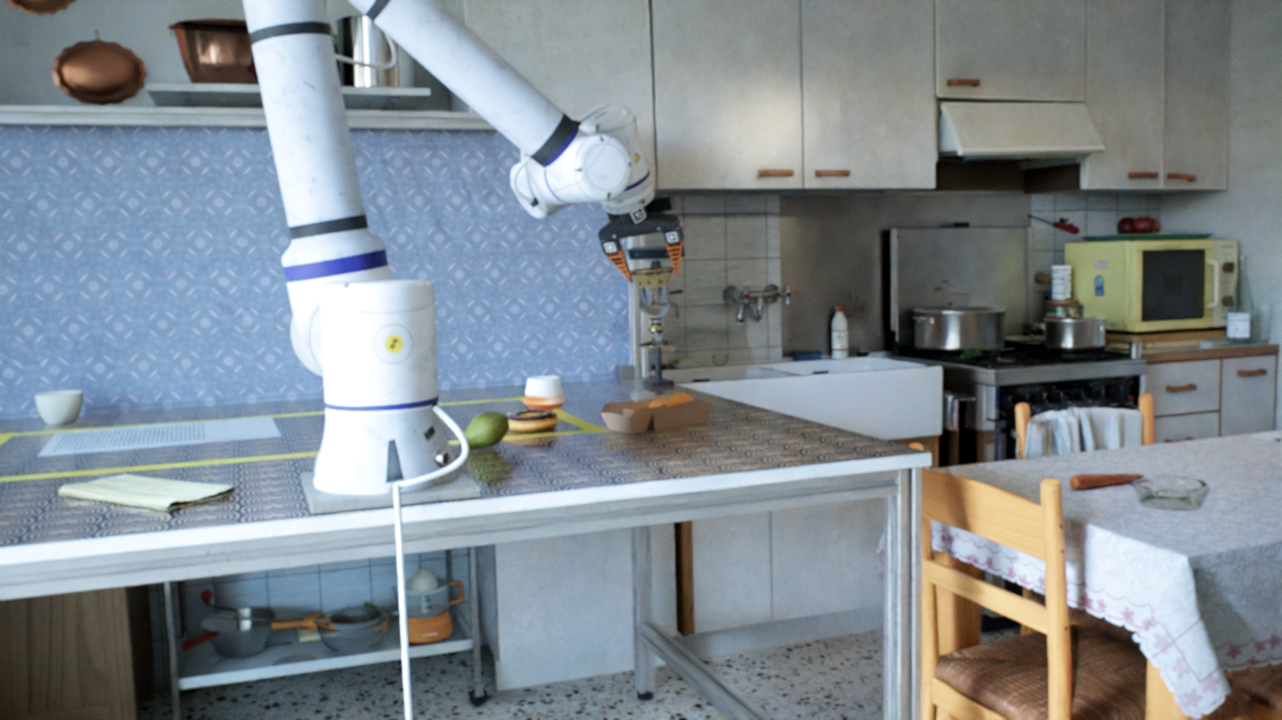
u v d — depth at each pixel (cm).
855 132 334.5
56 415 229.0
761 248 362.3
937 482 190.2
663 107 312.8
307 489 148.9
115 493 151.6
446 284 272.8
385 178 265.4
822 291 371.1
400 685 310.3
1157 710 161.5
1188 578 150.9
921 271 378.9
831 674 310.5
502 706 294.1
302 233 161.8
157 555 133.9
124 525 136.8
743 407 229.1
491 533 148.9
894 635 175.7
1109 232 411.1
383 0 151.0
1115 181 369.2
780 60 324.1
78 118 236.9
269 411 241.9
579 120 183.1
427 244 270.3
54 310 241.7
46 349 241.7
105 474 171.5
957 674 196.3
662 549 311.8
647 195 189.4
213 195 251.8
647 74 310.4
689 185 317.5
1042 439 245.0
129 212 245.6
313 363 162.1
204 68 279.6
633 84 309.3
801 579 328.1
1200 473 206.8
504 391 267.9
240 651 291.1
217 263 253.2
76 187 241.3
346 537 142.0
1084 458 224.6
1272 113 368.3
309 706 296.6
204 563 136.3
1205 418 362.2
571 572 303.1
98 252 244.0
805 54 326.7
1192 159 380.9
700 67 315.7
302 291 161.7
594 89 305.5
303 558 140.2
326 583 322.9
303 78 158.0
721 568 318.7
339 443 146.9
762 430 198.7
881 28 334.7
